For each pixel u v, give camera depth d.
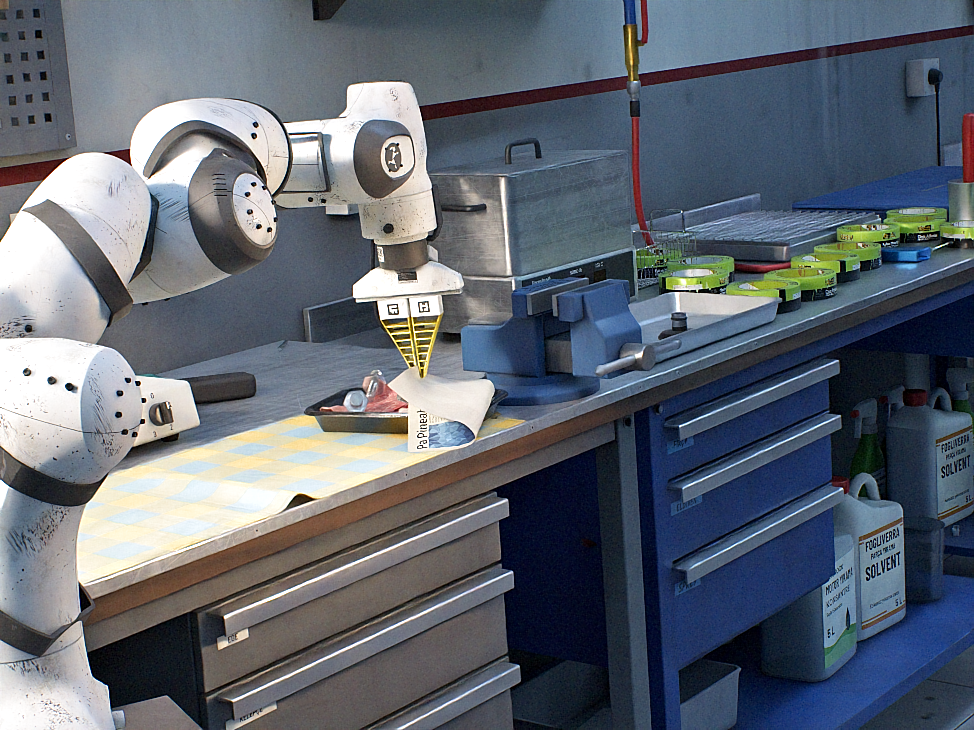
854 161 4.401
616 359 2.341
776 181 4.126
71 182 1.630
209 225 1.697
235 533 1.916
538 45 3.424
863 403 4.189
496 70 3.333
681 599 2.746
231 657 1.966
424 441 2.193
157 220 1.715
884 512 3.563
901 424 4.117
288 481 2.086
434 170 2.961
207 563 1.890
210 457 2.221
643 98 3.700
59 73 2.559
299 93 2.951
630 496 2.532
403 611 2.173
